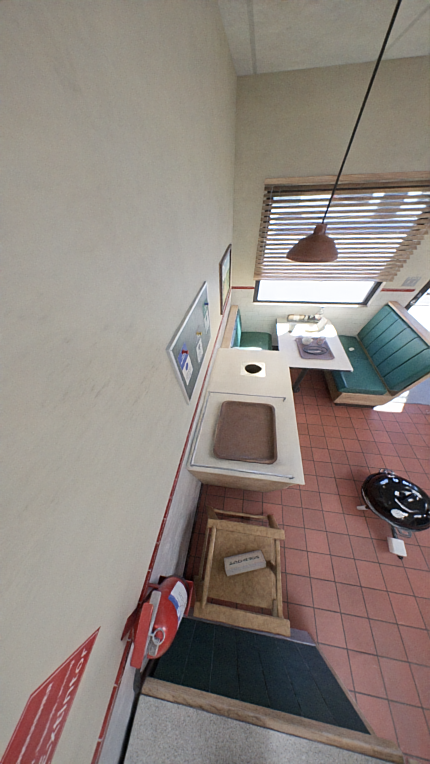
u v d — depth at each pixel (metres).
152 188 0.407
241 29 0.804
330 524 1.569
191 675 0.796
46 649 0.275
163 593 0.608
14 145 0.176
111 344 0.337
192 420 1.027
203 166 0.731
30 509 0.229
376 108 1.202
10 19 0.164
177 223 0.554
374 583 1.336
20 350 0.200
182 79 0.484
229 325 2.162
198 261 0.811
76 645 0.336
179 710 0.618
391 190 1.468
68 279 0.244
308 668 0.922
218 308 1.510
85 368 0.286
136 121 0.334
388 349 2.056
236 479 1.120
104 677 0.442
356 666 1.114
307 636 1.157
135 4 0.301
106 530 0.385
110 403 0.352
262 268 2.067
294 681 0.838
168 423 0.673
